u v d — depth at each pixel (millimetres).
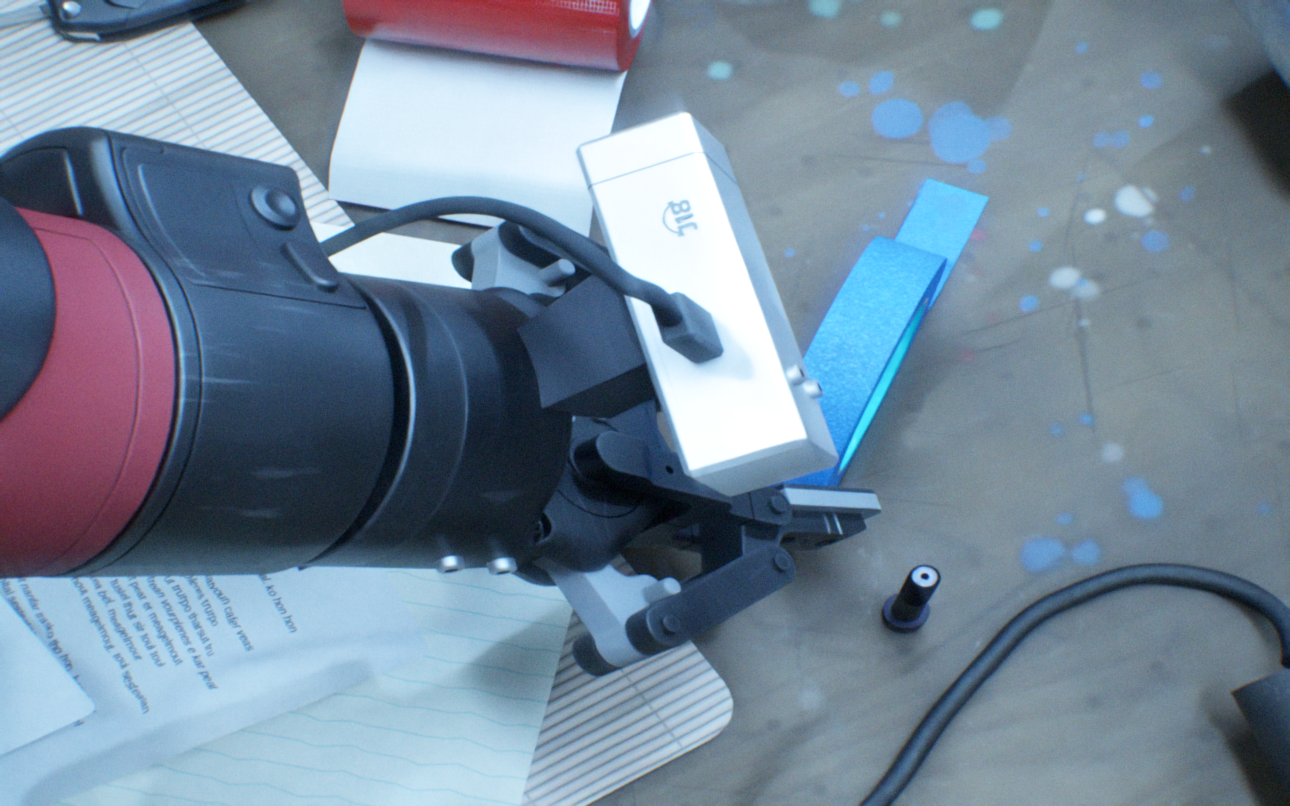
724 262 489
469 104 704
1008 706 663
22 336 418
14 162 491
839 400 606
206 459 453
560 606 668
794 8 732
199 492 456
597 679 663
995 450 686
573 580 548
